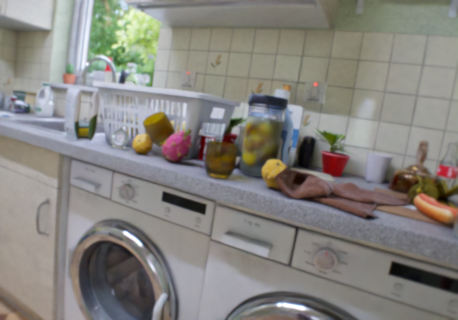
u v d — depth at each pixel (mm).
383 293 601
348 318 629
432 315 565
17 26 1890
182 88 1455
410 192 731
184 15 1256
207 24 1347
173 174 745
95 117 925
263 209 646
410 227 547
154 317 795
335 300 650
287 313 653
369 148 1104
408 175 878
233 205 748
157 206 877
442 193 705
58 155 1008
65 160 1032
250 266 738
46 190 1051
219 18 1233
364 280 617
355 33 1101
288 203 621
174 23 1402
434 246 505
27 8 1719
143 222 910
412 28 1016
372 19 1072
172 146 815
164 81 1501
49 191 1043
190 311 852
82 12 1945
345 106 1134
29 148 1086
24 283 1162
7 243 1202
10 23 1818
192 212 824
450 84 974
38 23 1799
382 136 1081
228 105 1058
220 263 775
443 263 552
